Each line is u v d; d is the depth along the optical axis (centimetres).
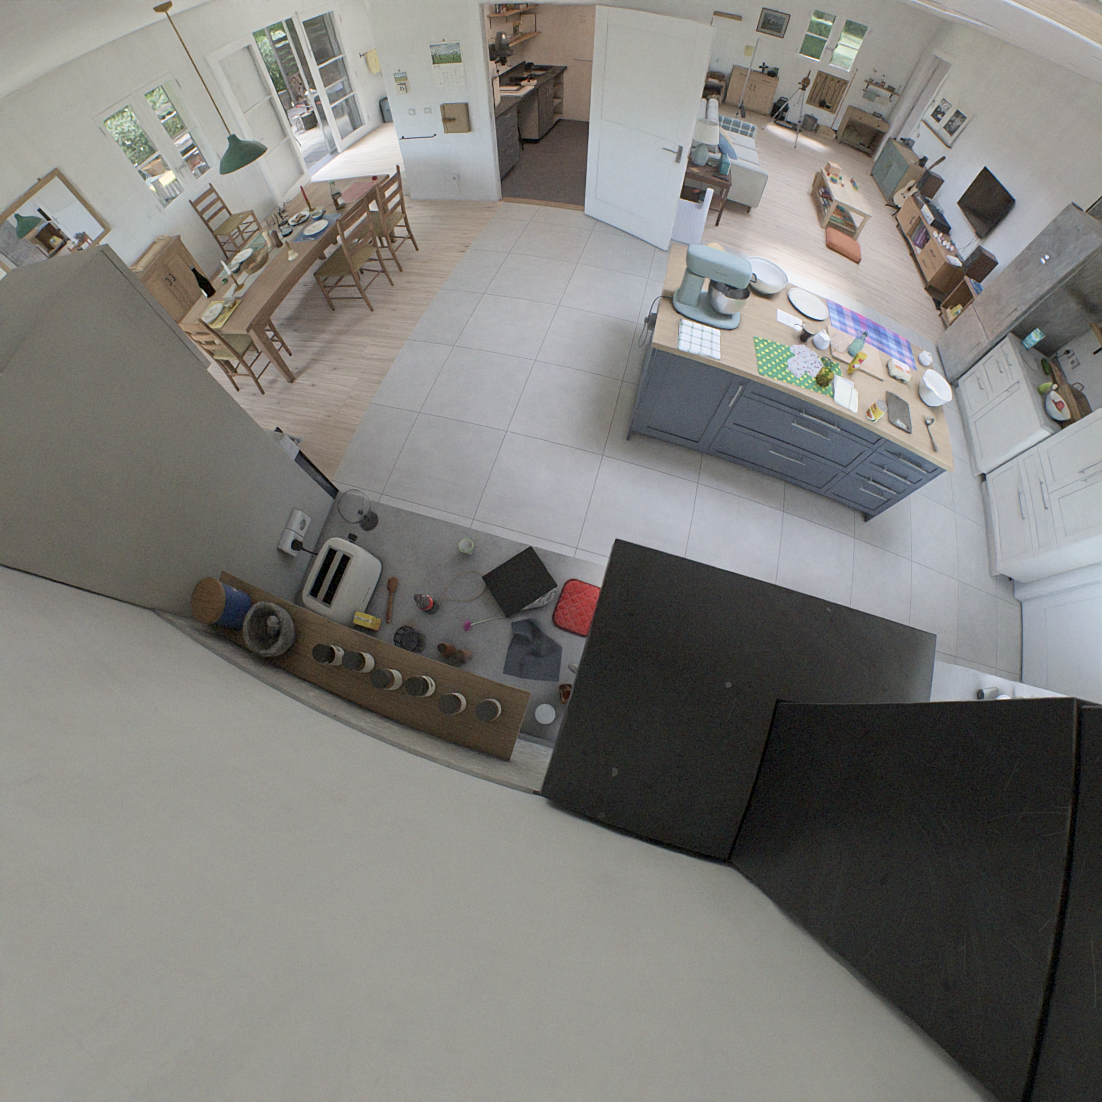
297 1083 7.5
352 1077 8.6
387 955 17.5
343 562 135.2
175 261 270.1
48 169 145.4
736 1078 10.9
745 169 305.3
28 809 12.1
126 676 38.2
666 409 226.9
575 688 70.5
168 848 17.1
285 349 290.4
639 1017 15.8
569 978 19.4
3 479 38.0
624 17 153.1
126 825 16.4
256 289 229.1
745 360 177.1
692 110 192.2
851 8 290.3
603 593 75.1
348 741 63.8
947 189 305.8
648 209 298.7
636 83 195.4
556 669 140.2
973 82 228.4
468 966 18.7
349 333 303.1
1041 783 12.6
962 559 237.5
